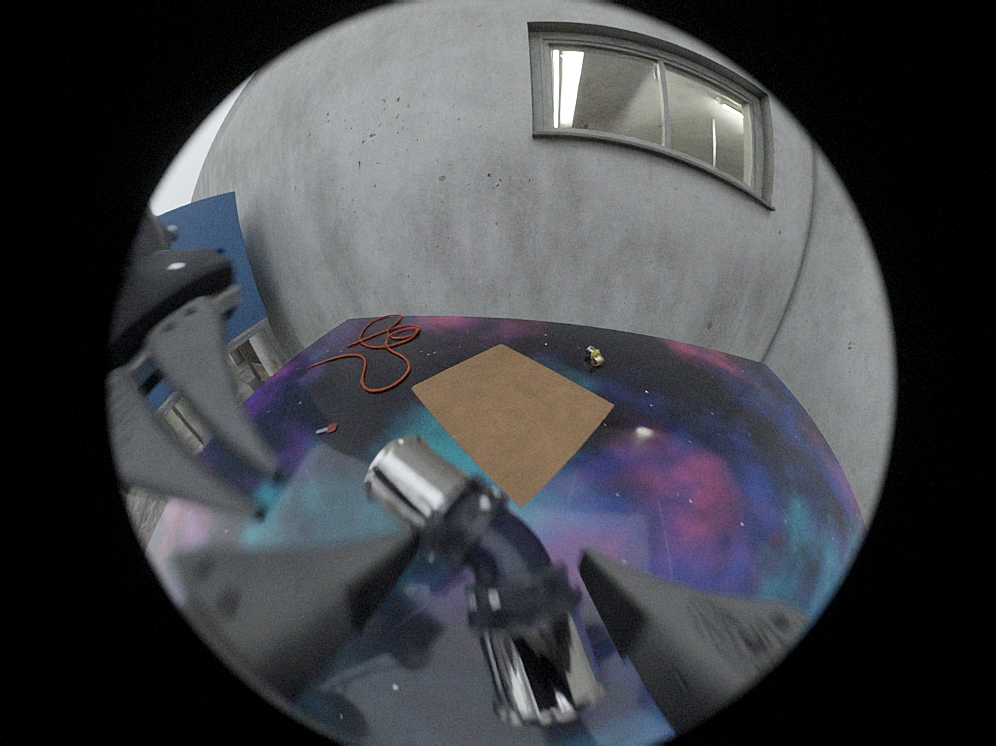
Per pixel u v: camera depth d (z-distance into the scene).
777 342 0.501
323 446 0.292
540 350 0.516
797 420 0.248
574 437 0.312
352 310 0.991
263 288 0.990
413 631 0.114
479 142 0.440
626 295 0.692
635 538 0.185
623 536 0.190
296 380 0.450
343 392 0.407
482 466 0.279
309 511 0.200
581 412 0.352
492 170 0.507
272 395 0.399
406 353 0.524
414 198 0.599
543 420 0.342
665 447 0.281
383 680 0.058
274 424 0.320
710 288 0.554
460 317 0.699
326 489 0.233
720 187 0.305
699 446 0.270
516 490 0.250
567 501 0.236
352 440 0.308
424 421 0.345
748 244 0.376
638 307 0.706
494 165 0.494
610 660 0.080
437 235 0.691
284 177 0.462
